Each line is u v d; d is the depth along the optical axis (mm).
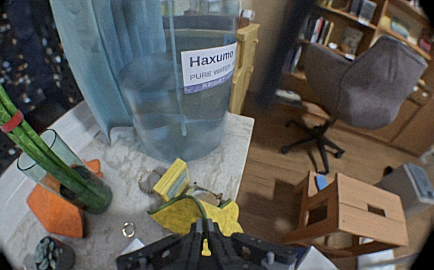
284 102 1410
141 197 285
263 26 1211
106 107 354
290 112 1453
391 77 329
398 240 188
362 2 560
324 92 654
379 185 517
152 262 74
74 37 214
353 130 1173
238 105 861
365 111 474
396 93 359
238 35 352
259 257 81
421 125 688
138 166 344
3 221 129
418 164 823
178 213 241
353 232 264
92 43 233
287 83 1508
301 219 545
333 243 545
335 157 1013
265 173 932
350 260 443
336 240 553
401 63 274
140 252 75
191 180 325
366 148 1075
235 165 359
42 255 102
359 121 532
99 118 325
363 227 264
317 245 455
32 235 154
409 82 297
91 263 164
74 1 163
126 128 445
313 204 510
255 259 83
